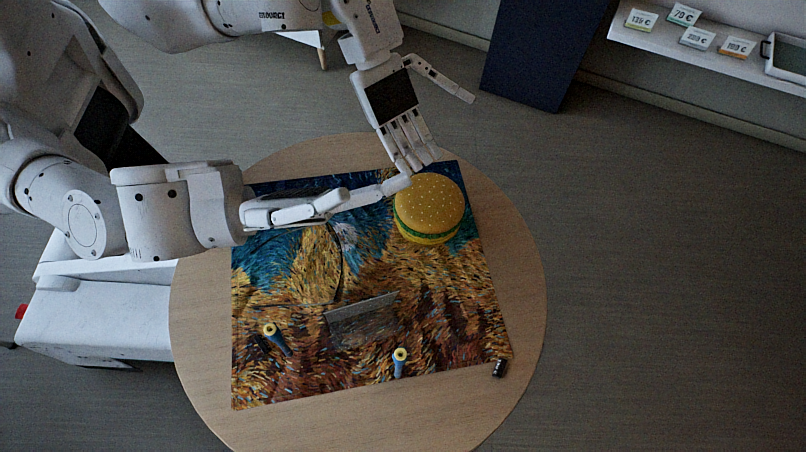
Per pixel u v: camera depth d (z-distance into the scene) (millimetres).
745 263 1697
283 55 2082
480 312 763
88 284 1146
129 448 1315
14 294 1507
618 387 1463
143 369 1417
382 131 687
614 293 1614
